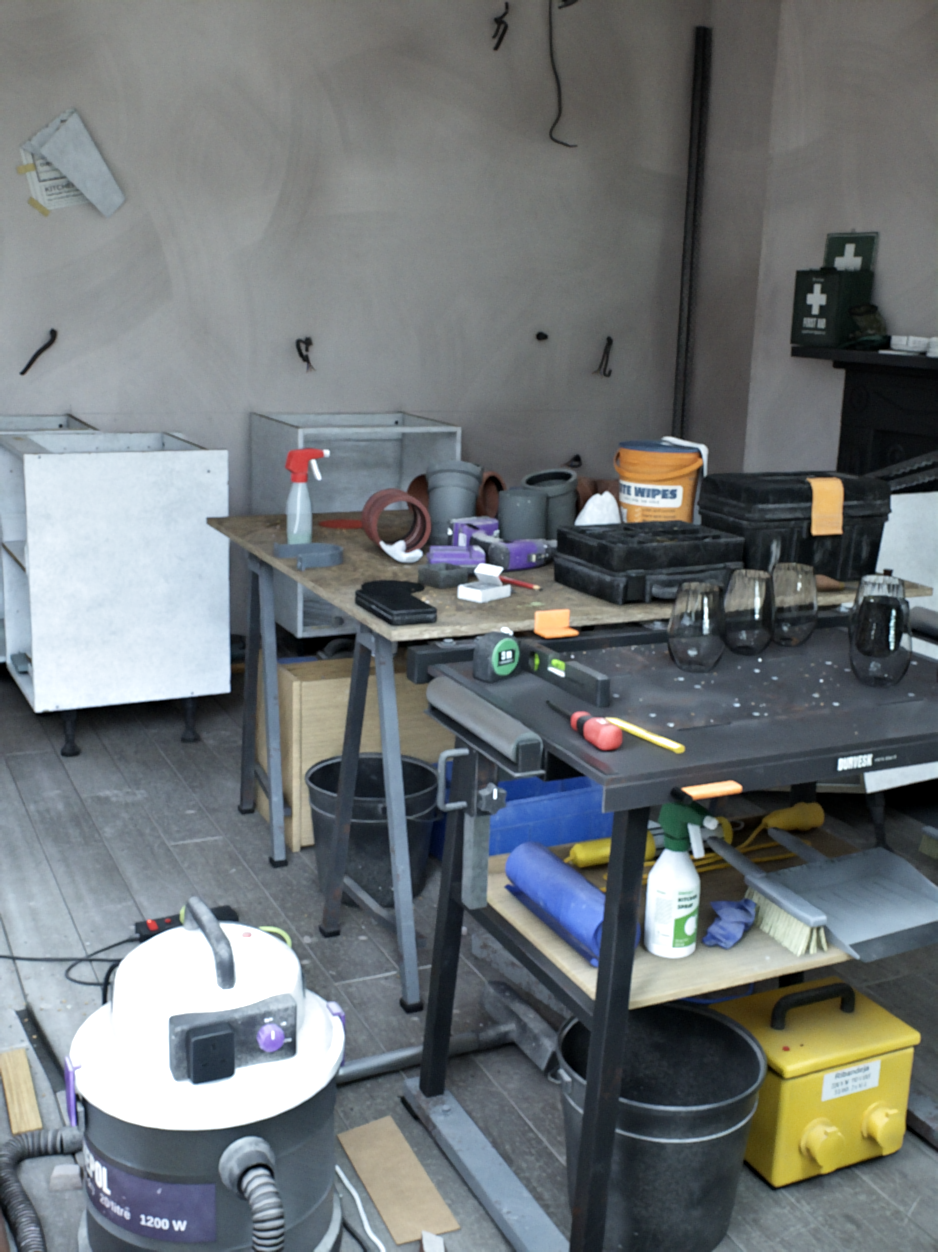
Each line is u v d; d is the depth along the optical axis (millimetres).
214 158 4772
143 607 3882
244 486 5089
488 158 5208
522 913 2030
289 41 4791
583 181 5402
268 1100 1668
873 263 4195
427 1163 2145
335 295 5072
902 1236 2016
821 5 4335
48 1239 1946
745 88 5309
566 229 5417
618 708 1886
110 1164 1699
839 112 4297
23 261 4581
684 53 5464
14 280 4582
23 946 2793
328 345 5104
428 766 3159
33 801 3565
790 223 4547
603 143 5401
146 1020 1681
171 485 3839
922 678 2092
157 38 4602
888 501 2856
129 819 3469
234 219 4849
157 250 4760
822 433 4479
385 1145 2179
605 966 1733
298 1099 1693
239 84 4751
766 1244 1988
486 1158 2094
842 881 2172
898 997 2711
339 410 5181
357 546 3078
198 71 4683
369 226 5068
